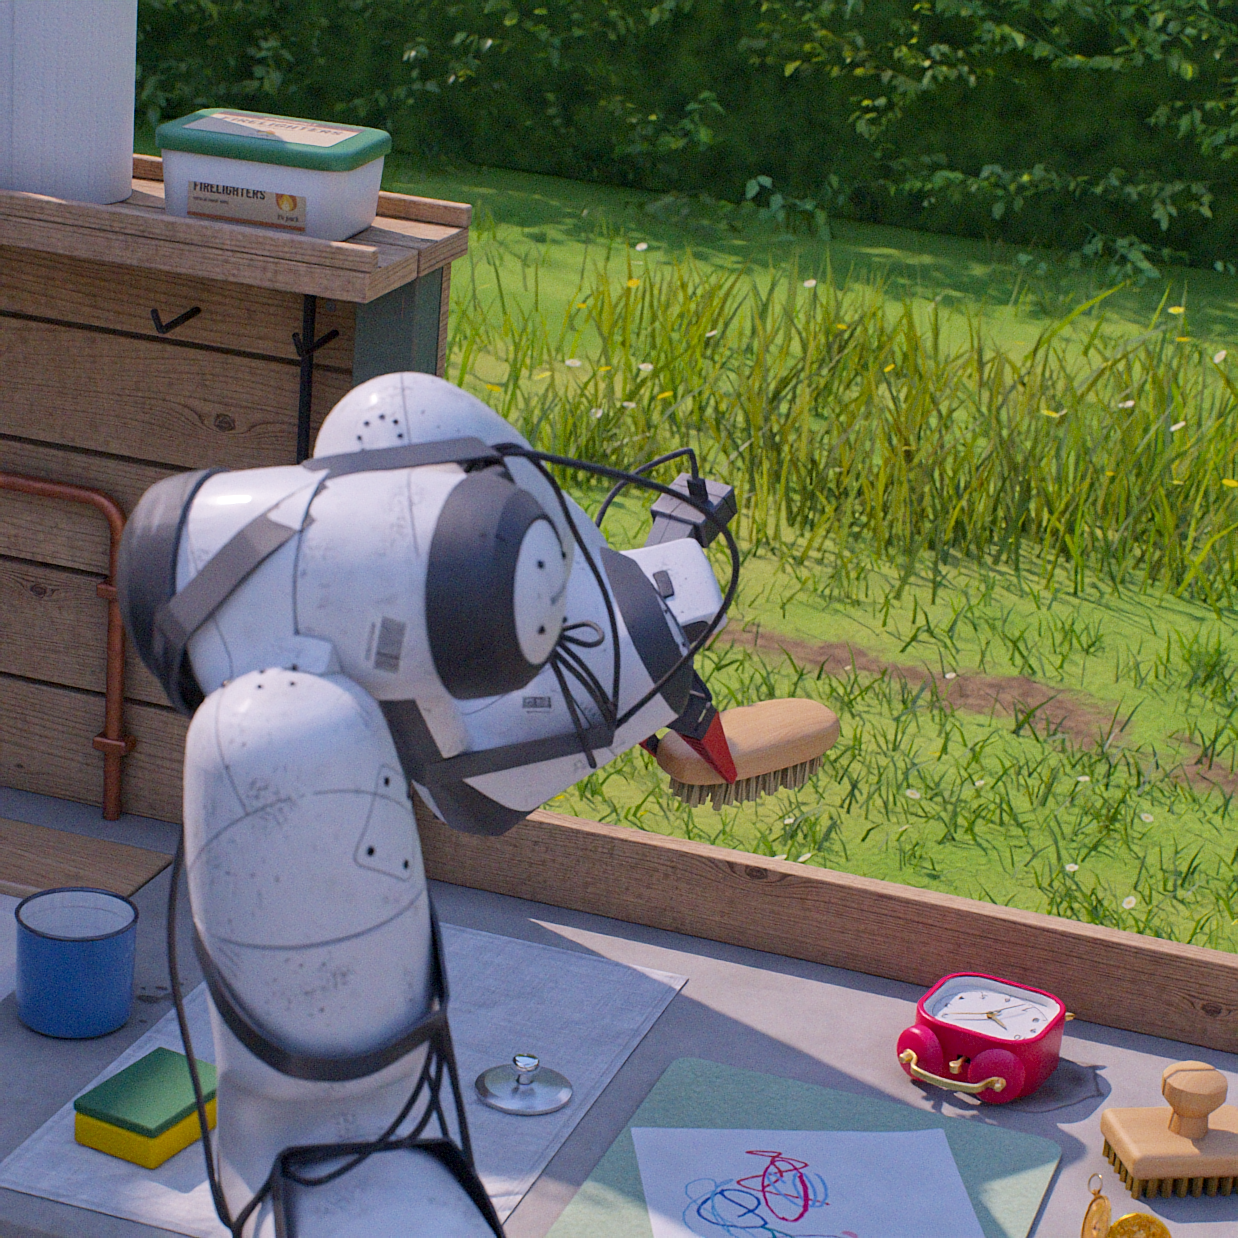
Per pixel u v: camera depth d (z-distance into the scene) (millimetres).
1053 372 8895
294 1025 1420
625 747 1834
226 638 1436
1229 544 7279
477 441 1508
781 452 7857
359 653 1426
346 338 2322
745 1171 2031
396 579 1412
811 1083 2166
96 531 2443
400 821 1419
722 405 8412
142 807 2505
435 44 11195
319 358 2334
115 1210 1927
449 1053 1457
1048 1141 2106
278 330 2338
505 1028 2204
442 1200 1466
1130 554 7142
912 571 7207
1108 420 8394
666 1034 2219
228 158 2174
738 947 2368
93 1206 1929
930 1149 2079
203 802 1398
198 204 2192
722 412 8444
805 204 10767
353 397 1536
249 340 2349
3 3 2186
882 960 2333
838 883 2327
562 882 2402
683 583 1945
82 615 2470
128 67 2240
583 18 11030
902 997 2309
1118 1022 2286
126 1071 2030
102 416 2411
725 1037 2223
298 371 2344
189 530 1450
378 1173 1479
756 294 9111
